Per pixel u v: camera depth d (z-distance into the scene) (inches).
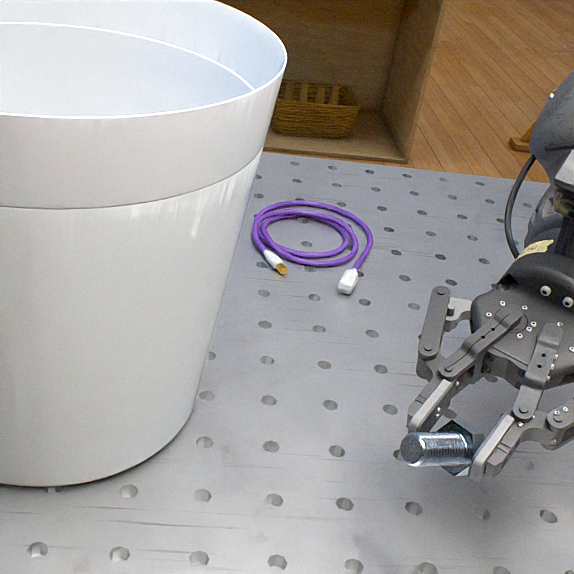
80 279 16.33
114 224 15.74
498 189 41.06
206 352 22.07
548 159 23.14
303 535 20.66
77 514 20.24
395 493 22.34
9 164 14.27
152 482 21.46
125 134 14.50
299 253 32.40
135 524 20.22
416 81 125.12
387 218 36.55
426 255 34.12
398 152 131.07
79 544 19.49
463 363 18.68
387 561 20.34
